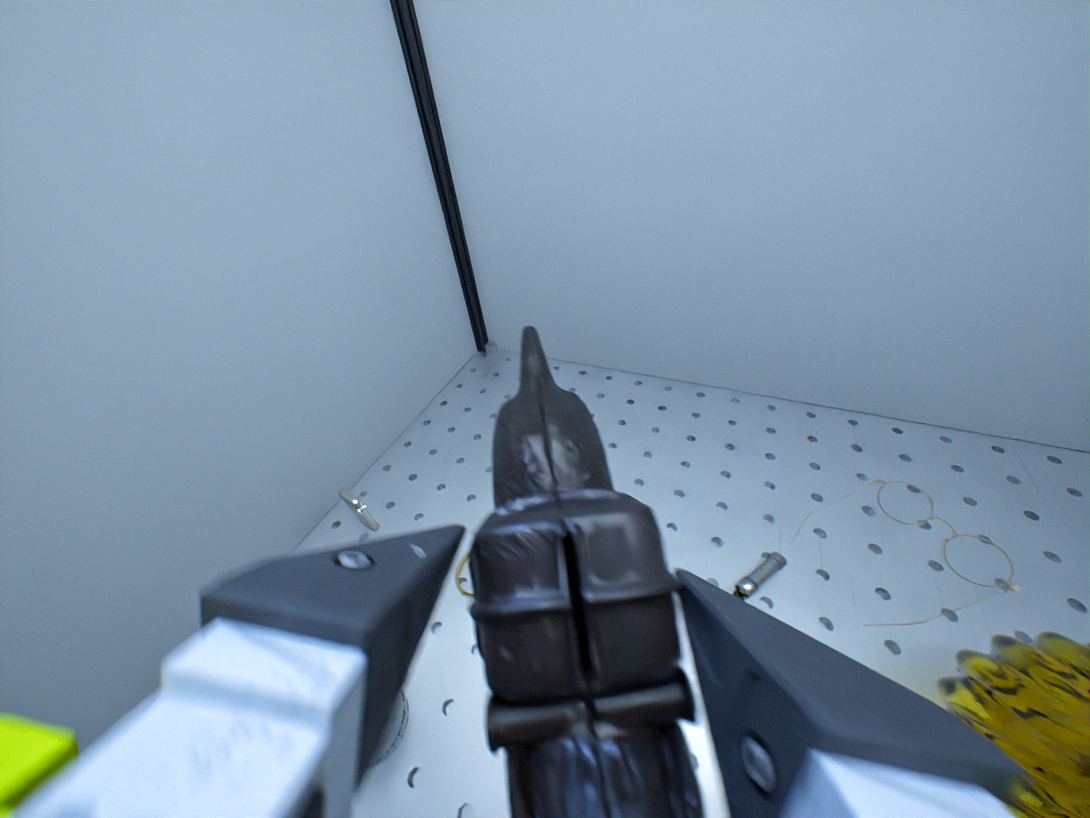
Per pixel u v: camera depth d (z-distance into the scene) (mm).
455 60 459
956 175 353
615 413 596
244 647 51
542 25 404
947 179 357
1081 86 295
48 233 251
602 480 130
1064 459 456
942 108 331
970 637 340
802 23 331
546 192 519
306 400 448
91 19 248
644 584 88
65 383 273
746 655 68
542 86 440
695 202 454
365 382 523
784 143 387
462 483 528
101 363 287
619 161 458
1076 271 363
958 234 379
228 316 356
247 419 393
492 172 531
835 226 415
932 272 407
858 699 56
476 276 666
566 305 628
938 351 453
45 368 263
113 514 313
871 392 518
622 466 520
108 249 277
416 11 442
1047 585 363
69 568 297
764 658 64
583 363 698
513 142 494
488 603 91
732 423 564
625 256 533
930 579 377
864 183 383
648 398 613
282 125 361
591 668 101
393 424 593
